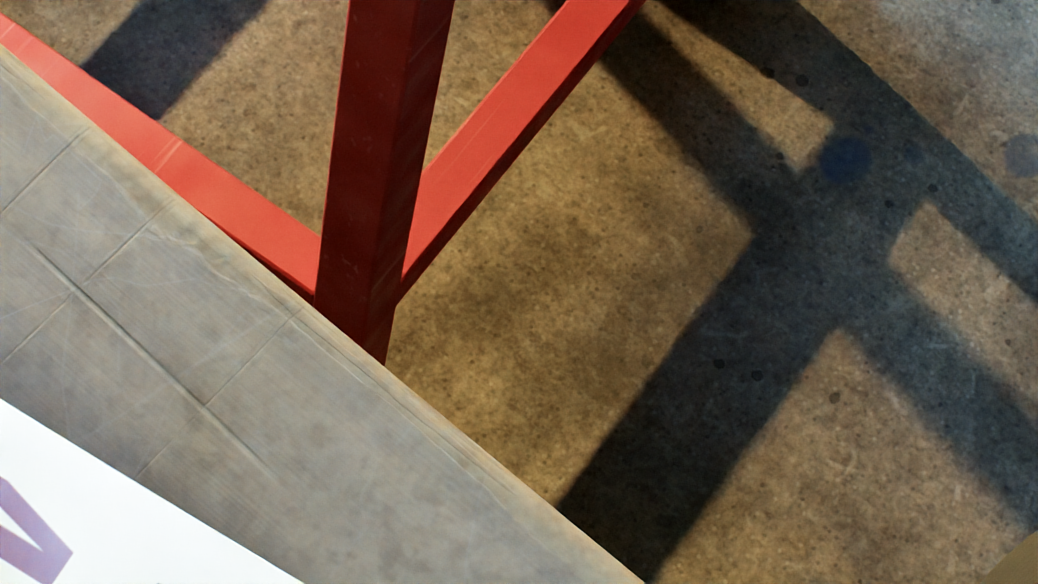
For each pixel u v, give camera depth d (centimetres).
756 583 125.7
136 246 28.4
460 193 118.2
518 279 131.6
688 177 135.8
